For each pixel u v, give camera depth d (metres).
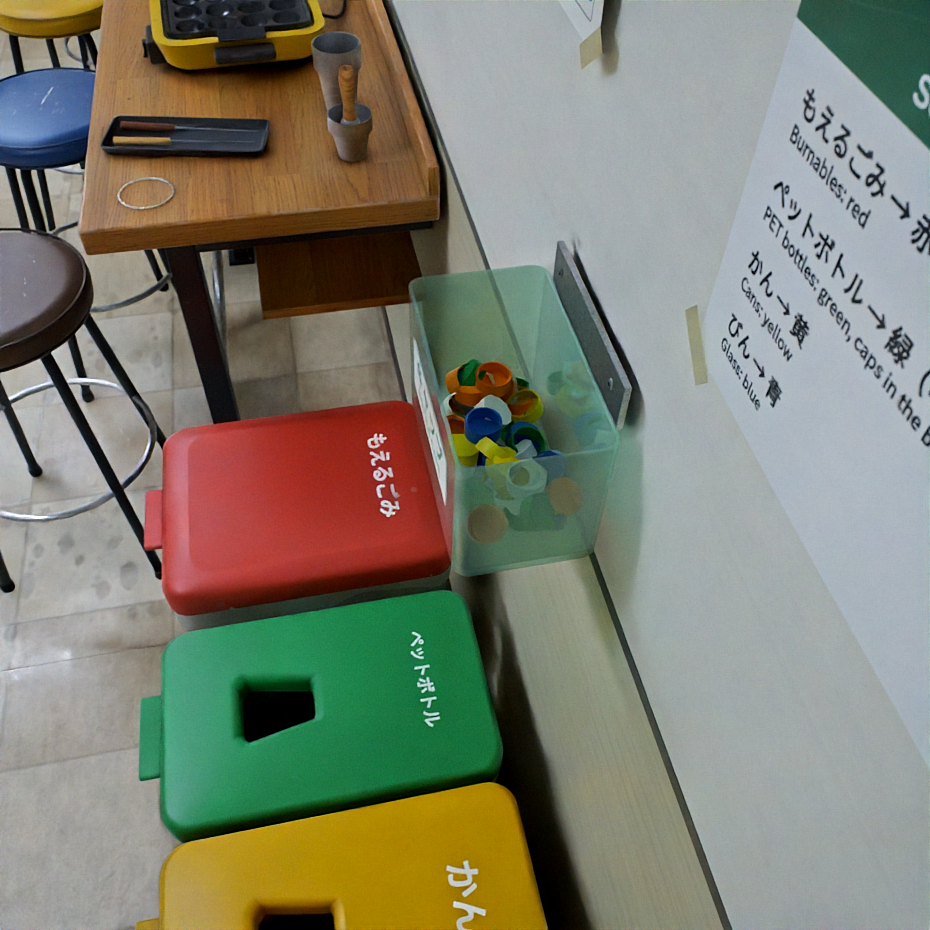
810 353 0.358
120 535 1.898
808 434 0.367
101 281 2.440
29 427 2.090
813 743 0.422
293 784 0.970
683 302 0.495
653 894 0.713
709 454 0.490
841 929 0.421
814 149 0.336
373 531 1.187
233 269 2.487
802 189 0.348
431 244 1.377
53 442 2.062
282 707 1.264
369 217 1.168
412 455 1.276
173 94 1.320
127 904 1.435
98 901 1.437
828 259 0.337
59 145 1.710
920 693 0.320
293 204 1.147
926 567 0.306
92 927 1.412
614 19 0.535
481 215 0.986
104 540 1.889
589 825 0.896
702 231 0.460
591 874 0.918
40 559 1.854
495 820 0.951
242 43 1.320
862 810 0.388
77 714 1.639
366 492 1.229
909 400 0.302
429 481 1.249
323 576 1.152
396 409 1.334
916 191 0.285
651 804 0.684
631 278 0.568
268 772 0.977
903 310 0.299
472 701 1.038
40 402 2.142
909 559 0.315
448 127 1.103
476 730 1.015
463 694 1.043
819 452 0.361
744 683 0.488
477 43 0.889
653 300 0.537
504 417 0.727
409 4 1.259
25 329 1.366
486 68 0.867
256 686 1.060
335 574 1.154
